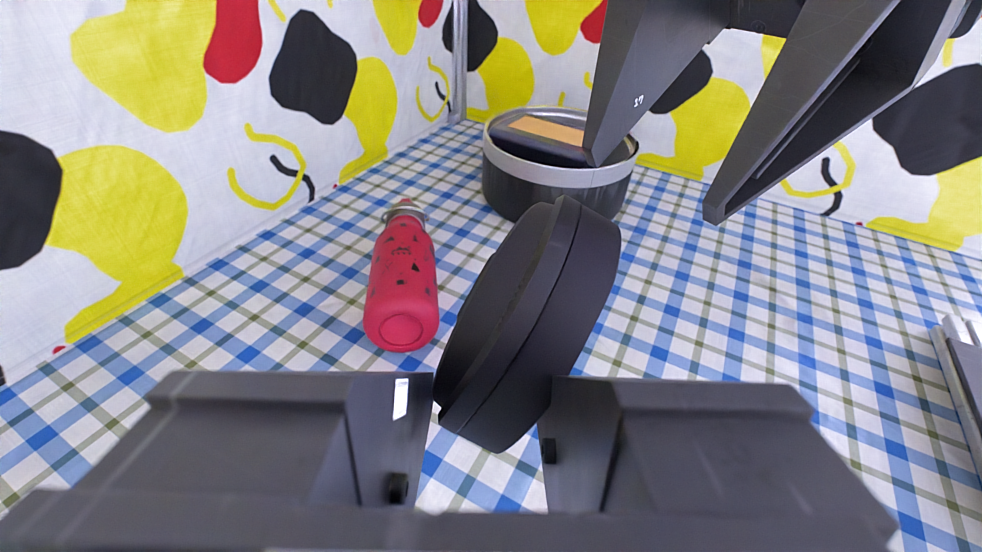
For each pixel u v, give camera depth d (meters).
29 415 0.328
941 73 0.487
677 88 0.630
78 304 0.376
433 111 0.763
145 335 0.394
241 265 0.475
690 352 0.415
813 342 0.433
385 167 0.667
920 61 0.124
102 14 0.323
